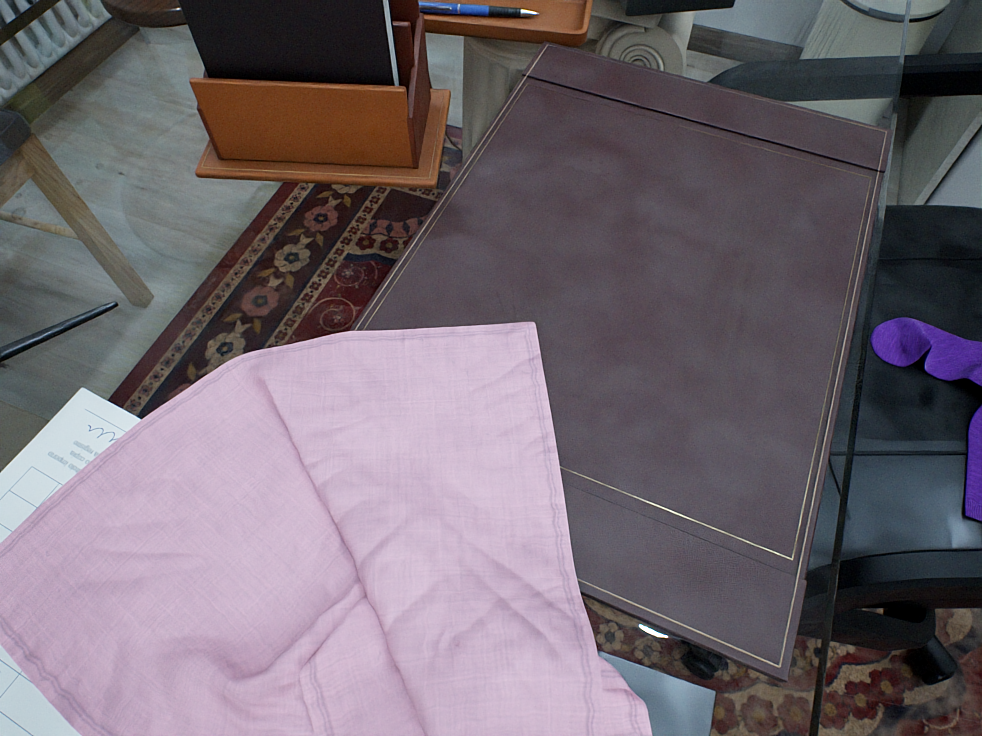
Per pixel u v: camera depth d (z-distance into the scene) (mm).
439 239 544
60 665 378
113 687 372
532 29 678
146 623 390
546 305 508
